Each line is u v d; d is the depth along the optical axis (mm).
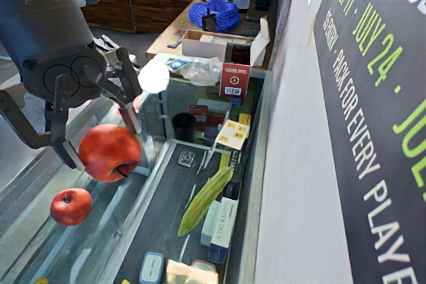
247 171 915
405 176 106
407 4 132
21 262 418
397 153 114
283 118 470
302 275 206
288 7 766
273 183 431
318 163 225
